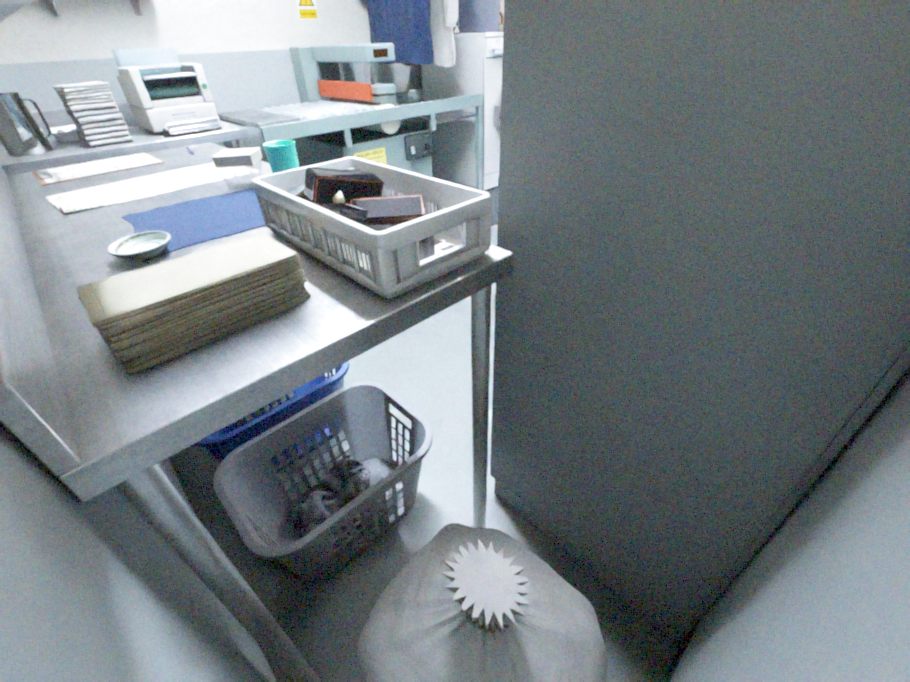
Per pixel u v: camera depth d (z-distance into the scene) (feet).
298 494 4.188
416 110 7.366
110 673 0.884
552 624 2.002
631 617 3.346
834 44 1.255
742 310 1.779
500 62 8.367
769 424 1.909
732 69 1.454
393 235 1.715
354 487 4.213
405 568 2.426
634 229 1.969
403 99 9.125
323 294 1.953
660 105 1.664
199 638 1.656
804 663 0.980
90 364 1.574
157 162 4.278
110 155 5.068
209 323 1.649
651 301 2.068
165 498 1.463
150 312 1.465
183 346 1.587
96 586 1.059
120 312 1.423
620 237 2.038
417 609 2.096
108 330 1.393
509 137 2.248
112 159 4.460
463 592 1.732
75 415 1.356
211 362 1.561
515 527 3.992
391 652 2.007
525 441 3.436
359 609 3.456
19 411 1.036
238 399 1.455
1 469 0.942
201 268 1.686
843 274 1.480
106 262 2.327
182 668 1.295
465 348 6.301
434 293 1.945
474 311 2.387
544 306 2.611
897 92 1.207
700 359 2.015
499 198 2.489
